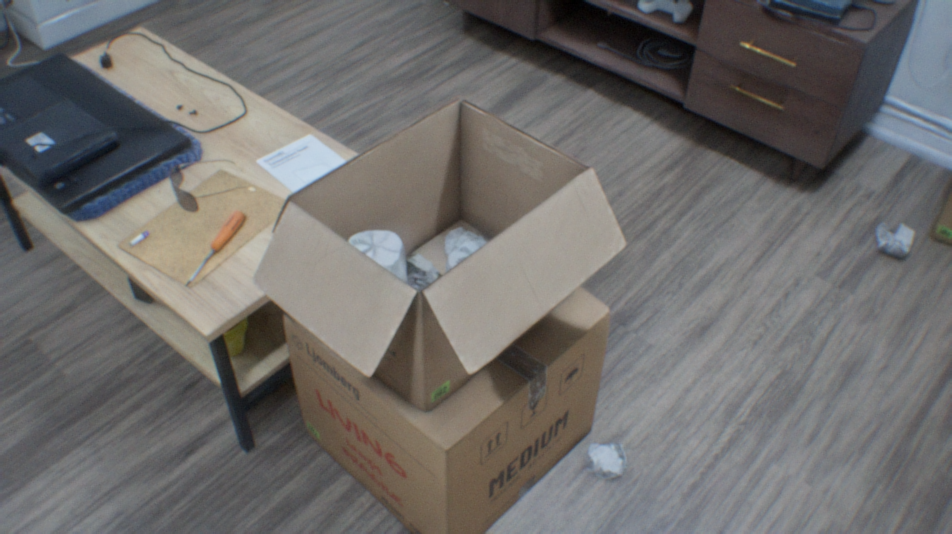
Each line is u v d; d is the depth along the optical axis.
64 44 3.154
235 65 3.058
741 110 2.543
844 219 2.515
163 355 2.120
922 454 1.942
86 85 2.069
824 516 1.830
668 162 2.693
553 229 1.443
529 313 1.403
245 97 2.140
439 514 1.624
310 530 1.794
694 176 2.646
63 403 2.011
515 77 3.023
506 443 1.629
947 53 2.542
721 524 1.816
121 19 3.286
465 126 1.686
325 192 1.495
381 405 1.551
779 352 2.153
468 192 1.793
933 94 2.635
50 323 2.187
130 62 2.252
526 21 2.922
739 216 2.517
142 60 2.259
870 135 2.815
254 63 3.069
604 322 1.699
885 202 2.573
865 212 2.539
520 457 1.717
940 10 2.490
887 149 2.762
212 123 2.061
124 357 2.113
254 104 2.119
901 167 2.696
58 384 2.051
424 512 1.672
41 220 2.215
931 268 2.374
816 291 2.306
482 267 1.353
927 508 1.844
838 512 1.837
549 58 3.116
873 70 2.388
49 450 1.919
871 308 2.264
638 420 2.003
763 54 2.348
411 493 1.668
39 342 2.142
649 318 2.229
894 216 2.528
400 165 1.616
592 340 1.694
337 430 1.792
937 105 2.645
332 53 3.121
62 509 1.816
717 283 2.322
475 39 3.203
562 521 1.818
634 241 2.435
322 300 1.379
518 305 1.391
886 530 1.807
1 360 2.099
